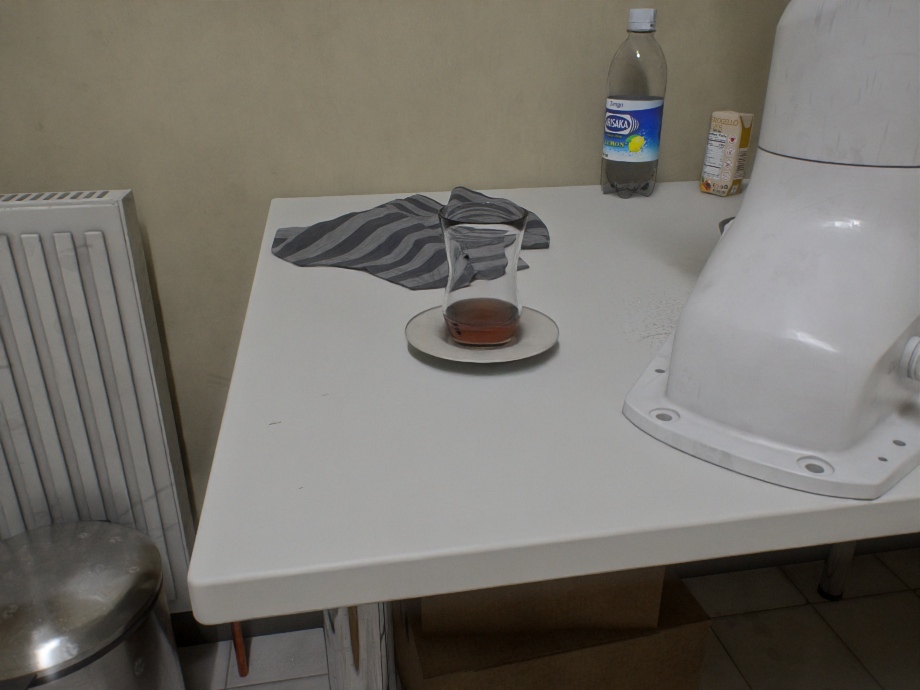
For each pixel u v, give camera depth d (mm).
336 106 934
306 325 560
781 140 416
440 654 906
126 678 816
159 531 1011
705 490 365
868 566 1404
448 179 997
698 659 983
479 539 331
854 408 365
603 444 404
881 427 398
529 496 360
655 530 340
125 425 941
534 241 738
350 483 371
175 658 922
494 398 453
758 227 421
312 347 523
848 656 1207
